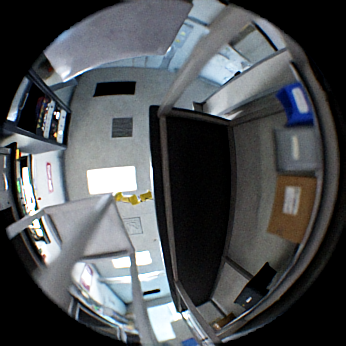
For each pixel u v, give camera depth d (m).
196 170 0.726
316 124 0.103
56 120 0.697
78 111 1.700
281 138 0.242
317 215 0.105
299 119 0.162
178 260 0.707
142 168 2.398
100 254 0.398
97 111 1.907
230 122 0.772
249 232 0.729
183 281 0.746
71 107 1.596
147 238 2.467
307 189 0.179
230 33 0.083
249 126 0.700
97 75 1.731
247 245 0.721
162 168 0.624
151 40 0.287
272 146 0.544
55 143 0.726
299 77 0.088
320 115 0.081
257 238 0.637
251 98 0.541
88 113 1.817
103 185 2.070
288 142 0.220
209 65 2.186
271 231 0.290
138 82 2.209
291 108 0.251
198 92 2.906
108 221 0.429
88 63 0.250
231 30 0.074
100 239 0.407
